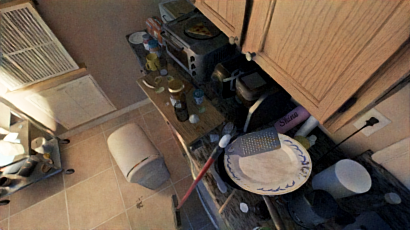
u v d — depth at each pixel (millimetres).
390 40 291
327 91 439
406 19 265
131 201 1686
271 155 811
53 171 1705
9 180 1627
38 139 1738
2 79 1302
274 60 555
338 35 363
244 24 604
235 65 1046
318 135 916
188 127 1017
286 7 439
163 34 1232
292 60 494
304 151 722
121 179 1797
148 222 1590
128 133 1344
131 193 1724
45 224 1597
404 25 269
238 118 1027
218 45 1053
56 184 1781
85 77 1647
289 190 659
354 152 800
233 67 1050
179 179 1789
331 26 368
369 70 334
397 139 629
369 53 323
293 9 425
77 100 1779
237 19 612
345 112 434
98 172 1839
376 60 318
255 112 841
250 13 575
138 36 1531
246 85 787
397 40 283
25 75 1359
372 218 781
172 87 954
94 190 1744
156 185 1683
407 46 292
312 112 498
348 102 404
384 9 288
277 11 467
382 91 348
